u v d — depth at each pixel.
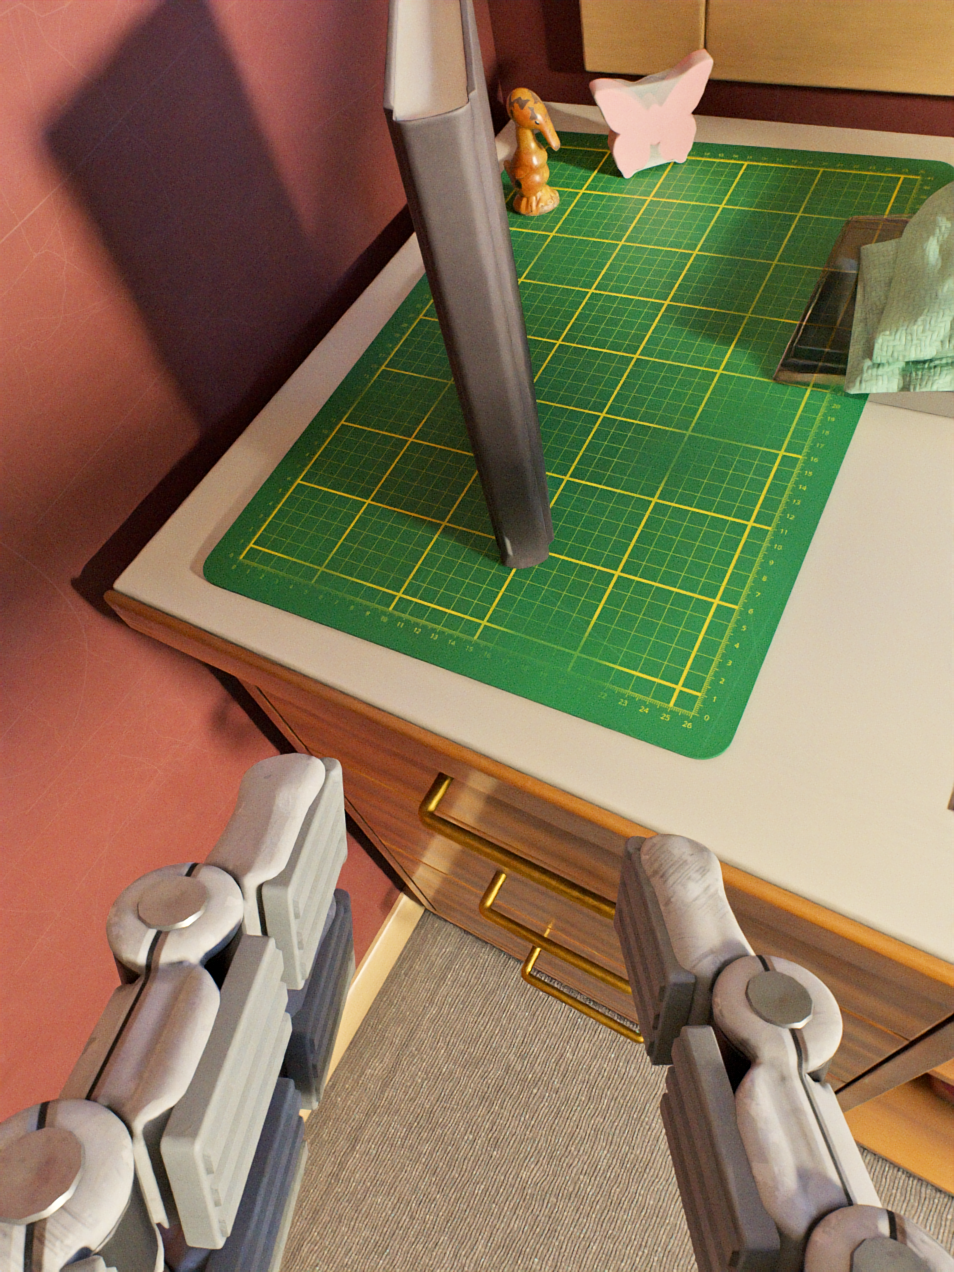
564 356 0.525
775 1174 0.087
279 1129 0.104
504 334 0.330
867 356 0.455
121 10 0.431
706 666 0.395
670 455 0.467
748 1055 0.101
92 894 0.625
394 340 0.564
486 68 0.701
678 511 0.446
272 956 0.096
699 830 0.359
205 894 0.100
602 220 0.590
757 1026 0.101
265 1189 0.100
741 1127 0.092
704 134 0.627
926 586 0.399
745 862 0.349
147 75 0.454
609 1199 0.965
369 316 0.587
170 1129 0.078
